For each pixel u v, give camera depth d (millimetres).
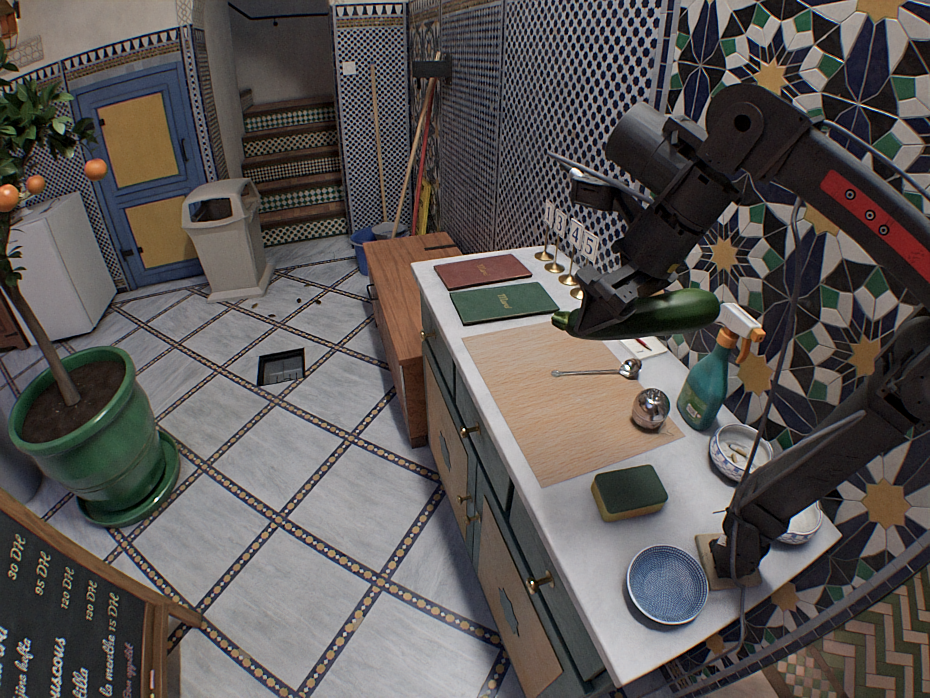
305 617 1134
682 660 903
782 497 369
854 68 364
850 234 244
